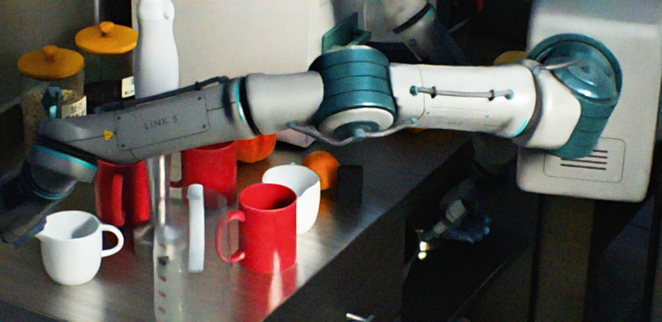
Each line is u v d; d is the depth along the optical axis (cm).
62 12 288.3
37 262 252.5
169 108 206.7
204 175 263.8
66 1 288.5
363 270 266.5
